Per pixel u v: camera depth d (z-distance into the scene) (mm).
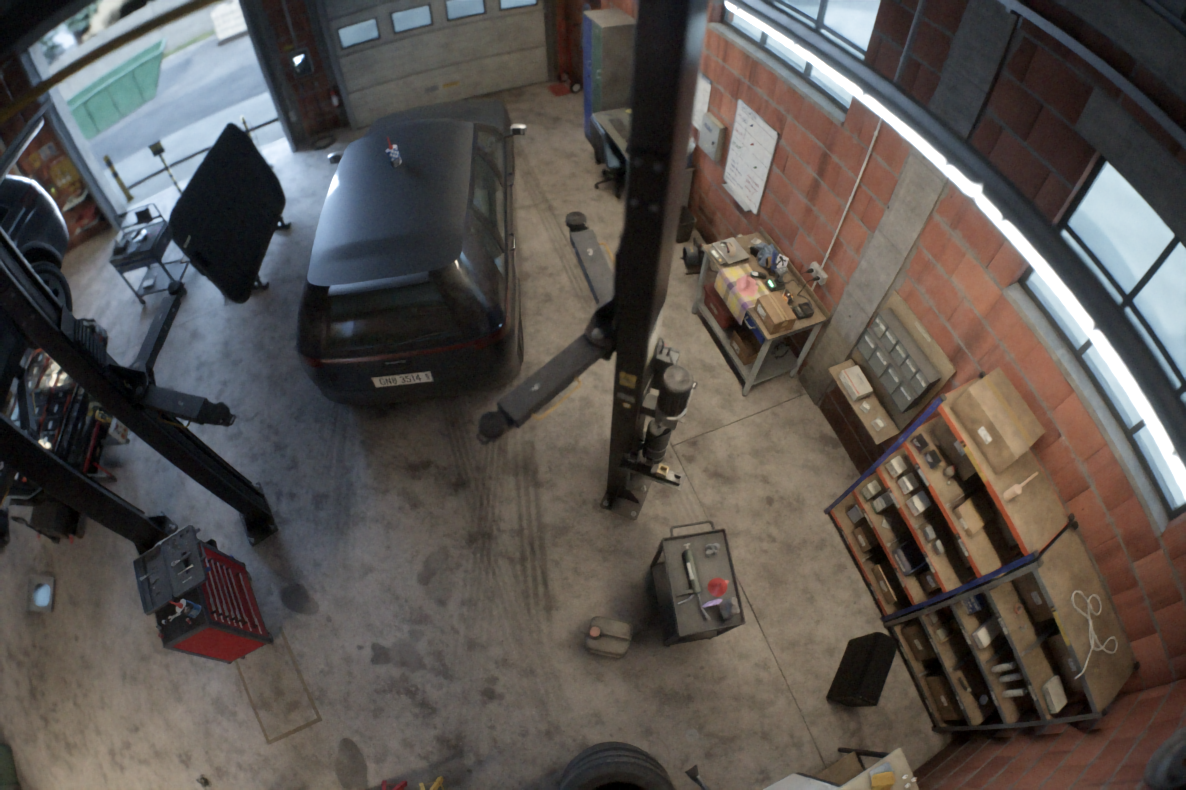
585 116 6485
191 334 4992
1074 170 1654
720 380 4689
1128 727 1327
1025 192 1984
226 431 4343
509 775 2946
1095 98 1383
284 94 6321
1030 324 2182
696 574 2929
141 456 4144
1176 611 1351
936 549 2838
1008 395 2308
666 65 1334
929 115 1352
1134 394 906
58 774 2170
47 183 4992
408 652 3405
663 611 3459
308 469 4172
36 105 4025
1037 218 1108
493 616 3584
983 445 2320
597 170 6352
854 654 3170
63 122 4507
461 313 3559
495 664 3390
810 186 3687
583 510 4043
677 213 2023
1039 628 2170
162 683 2995
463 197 3786
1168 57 922
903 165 2741
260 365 4759
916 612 3043
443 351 3673
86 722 2592
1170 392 795
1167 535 1456
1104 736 1447
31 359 3753
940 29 2042
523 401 2368
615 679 3346
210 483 3170
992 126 2023
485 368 3890
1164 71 974
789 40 1787
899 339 3124
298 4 5362
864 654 3014
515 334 3935
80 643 3006
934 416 3139
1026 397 2339
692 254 5228
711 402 4566
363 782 2828
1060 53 1452
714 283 4753
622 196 6066
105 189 5771
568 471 4219
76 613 3159
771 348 4637
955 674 2736
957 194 2431
